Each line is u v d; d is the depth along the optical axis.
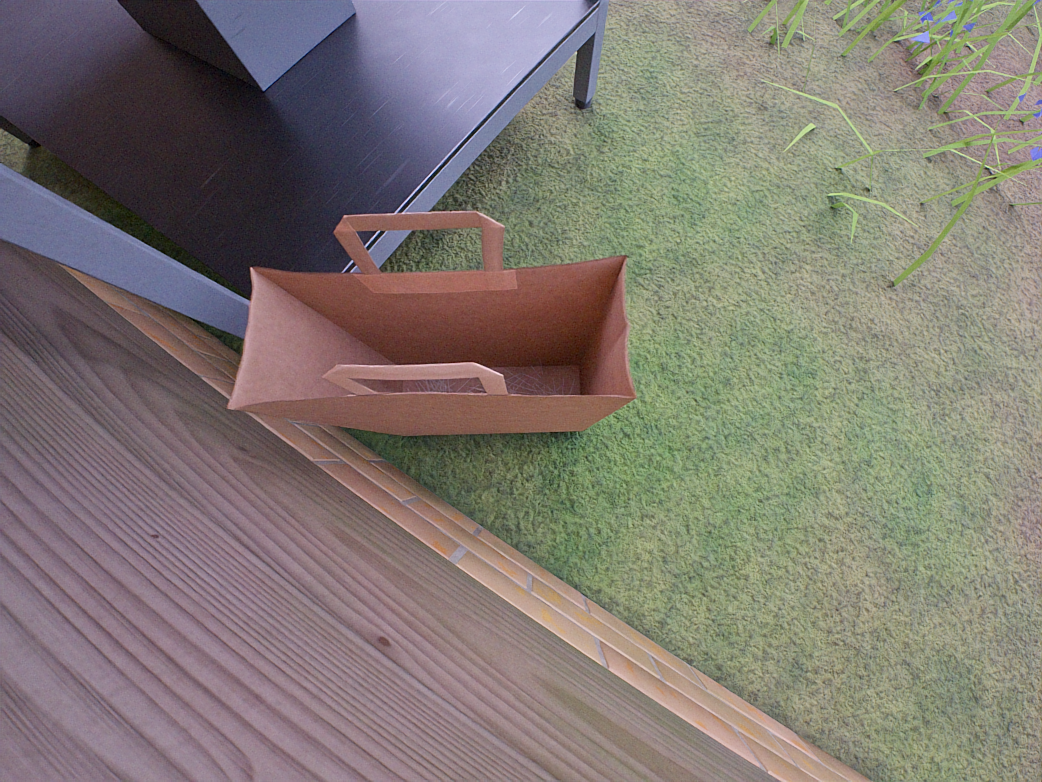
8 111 0.560
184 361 0.463
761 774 0.361
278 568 0.237
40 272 0.418
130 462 0.230
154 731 0.117
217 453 0.319
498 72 0.575
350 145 0.539
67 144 0.541
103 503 0.188
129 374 0.343
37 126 0.550
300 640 0.191
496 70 0.575
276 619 0.194
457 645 0.278
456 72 0.574
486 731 0.210
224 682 0.147
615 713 0.318
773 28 0.839
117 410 0.279
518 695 0.265
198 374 0.459
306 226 0.508
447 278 0.324
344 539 0.321
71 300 0.407
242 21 0.481
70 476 0.188
